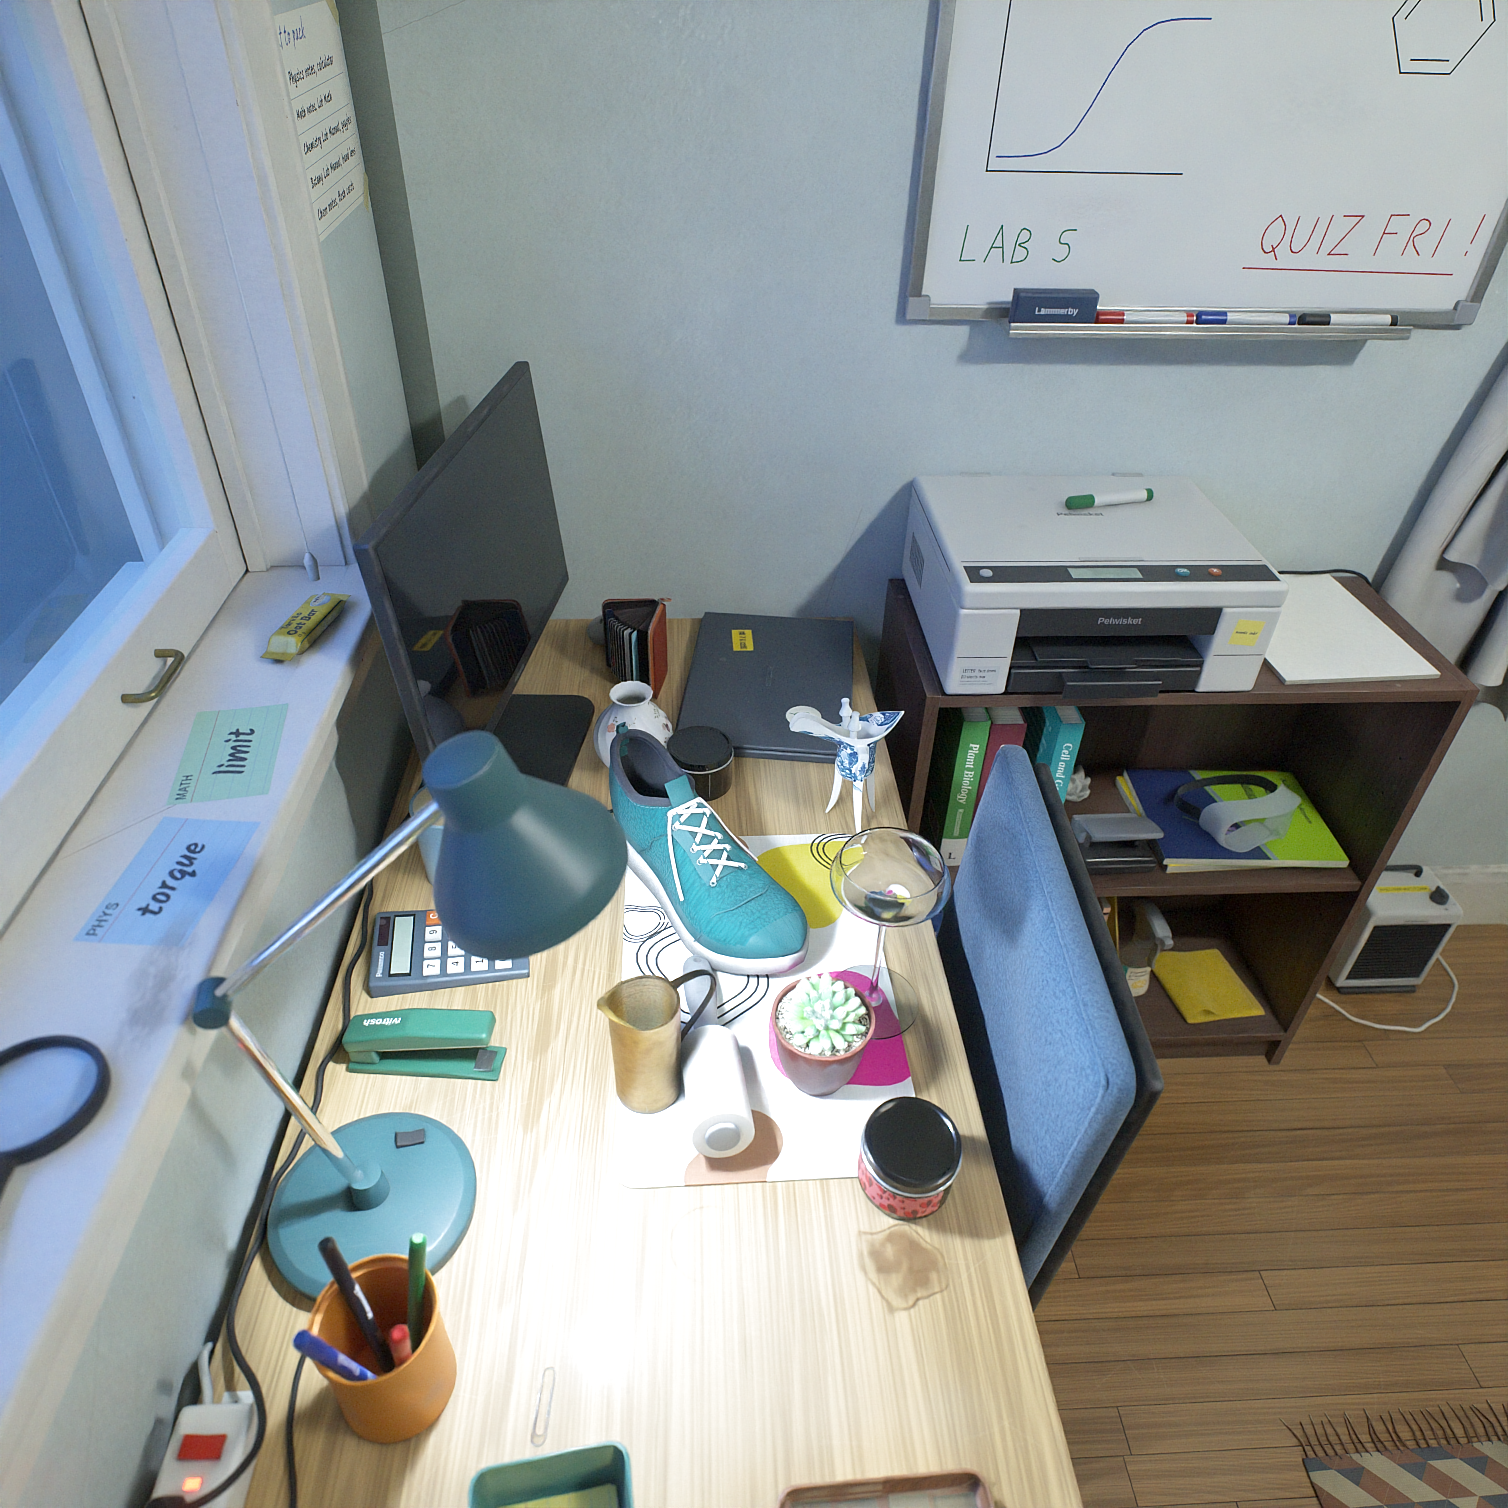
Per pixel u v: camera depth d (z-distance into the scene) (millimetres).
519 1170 874
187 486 1028
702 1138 851
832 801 1228
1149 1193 1662
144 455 953
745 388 1415
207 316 981
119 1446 674
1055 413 1460
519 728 1339
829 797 1264
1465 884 2069
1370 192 1302
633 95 1205
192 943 716
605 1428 724
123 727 878
